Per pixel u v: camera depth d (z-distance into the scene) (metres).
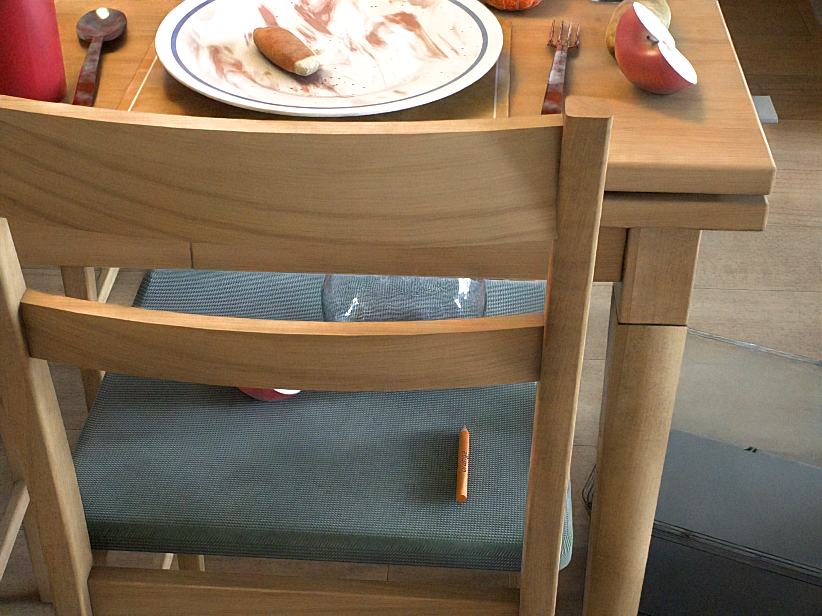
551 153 0.782
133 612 1.106
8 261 0.874
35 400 0.947
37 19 0.995
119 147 0.781
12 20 0.982
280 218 0.796
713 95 1.064
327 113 0.974
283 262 1.089
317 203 0.789
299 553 1.099
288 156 0.772
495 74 1.081
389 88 1.037
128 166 0.787
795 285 2.186
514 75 1.090
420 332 0.875
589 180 0.785
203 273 1.385
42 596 1.629
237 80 1.039
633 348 1.117
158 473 1.142
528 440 1.181
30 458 0.986
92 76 1.055
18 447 0.980
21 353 0.915
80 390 1.957
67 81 1.073
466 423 1.195
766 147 0.998
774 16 3.031
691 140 1.006
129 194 0.798
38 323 0.905
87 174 0.796
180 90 1.053
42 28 1.002
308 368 0.888
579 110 0.761
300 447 1.168
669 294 1.085
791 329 2.091
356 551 1.093
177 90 1.053
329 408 1.209
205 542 1.098
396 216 0.795
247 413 1.203
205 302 1.341
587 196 0.793
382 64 1.076
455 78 1.028
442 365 0.890
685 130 1.018
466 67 1.045
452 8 1.136
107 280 1.839
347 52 1.093
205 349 0.886
